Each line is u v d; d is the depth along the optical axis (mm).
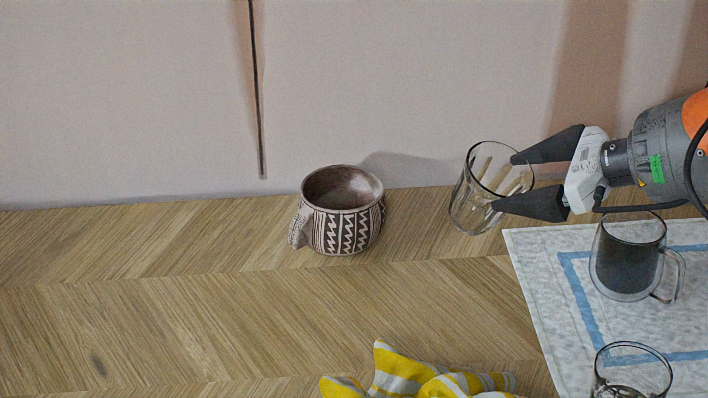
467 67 1430
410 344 1206
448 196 1462
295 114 1456
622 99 1480
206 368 1175
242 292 1287
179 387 1150
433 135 1492
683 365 1167
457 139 1499
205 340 1214
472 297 1276
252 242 1374
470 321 1238
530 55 1427
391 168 1521
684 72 1461
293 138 1479
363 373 1166
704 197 932
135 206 1447
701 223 1396
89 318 1249
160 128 1453
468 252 1352
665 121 933
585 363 1171
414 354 1191
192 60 1395
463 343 1206
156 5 1344
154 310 1260
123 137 1458
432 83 1441
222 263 1337
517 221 1410
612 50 1432
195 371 1171
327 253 1334
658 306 1253
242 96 1433
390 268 1325
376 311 1255
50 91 1407
